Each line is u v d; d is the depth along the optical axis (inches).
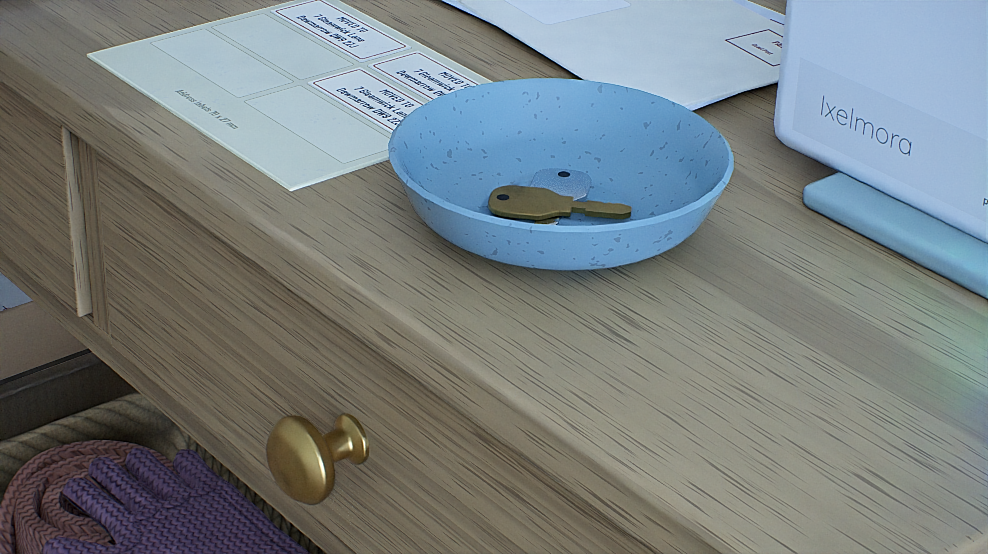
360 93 32.16
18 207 36.70
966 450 23.83
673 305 26.65
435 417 27.22
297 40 34.05
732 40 34.09
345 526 30.25
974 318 26.58
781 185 29.87
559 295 26.79
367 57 33.45
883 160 28.49
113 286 34.38
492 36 34.59
